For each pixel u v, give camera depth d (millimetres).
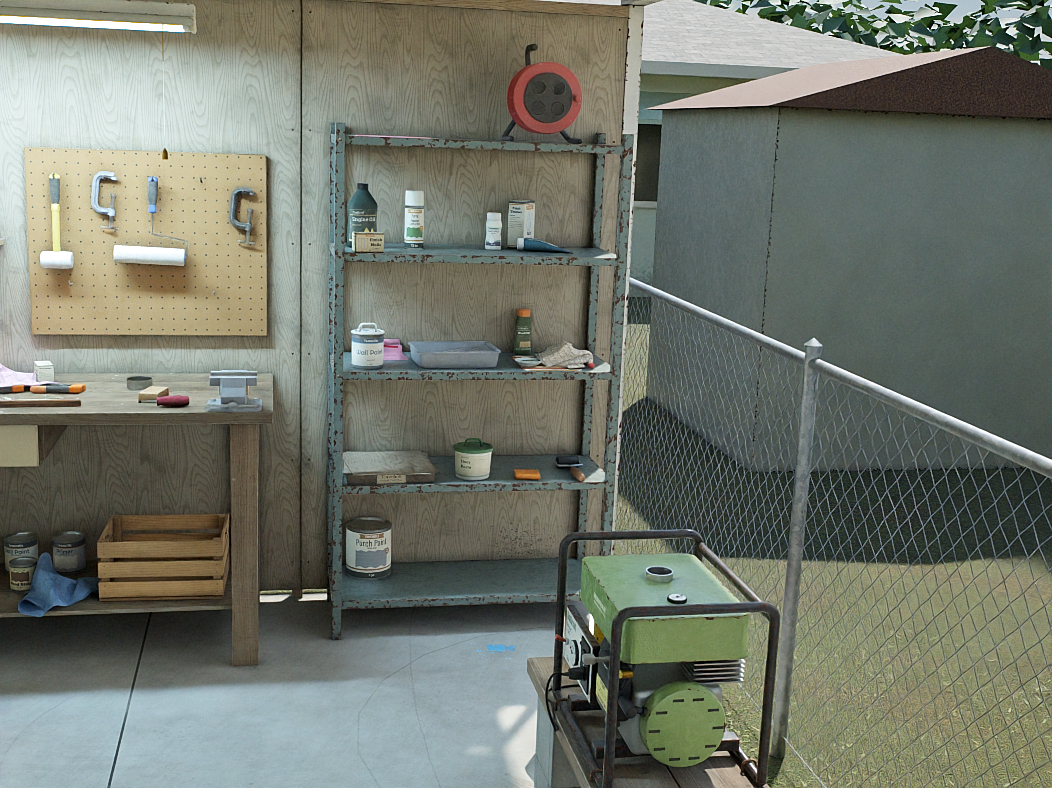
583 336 4786
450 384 4724
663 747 2639
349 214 4299
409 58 4447
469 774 3536
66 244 4329
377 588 4543
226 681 4061
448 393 4730
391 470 4389
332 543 4346
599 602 2787
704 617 2620
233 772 3496
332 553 4353
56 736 3659
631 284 5155
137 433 4536
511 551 4912
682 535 3041
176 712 3836
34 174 4262
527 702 3995
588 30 4549
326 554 4768
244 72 4349
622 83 4613
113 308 4404
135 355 4477
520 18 4493
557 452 4864
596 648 2779
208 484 4625
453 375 4307
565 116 4296
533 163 4611
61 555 4377
